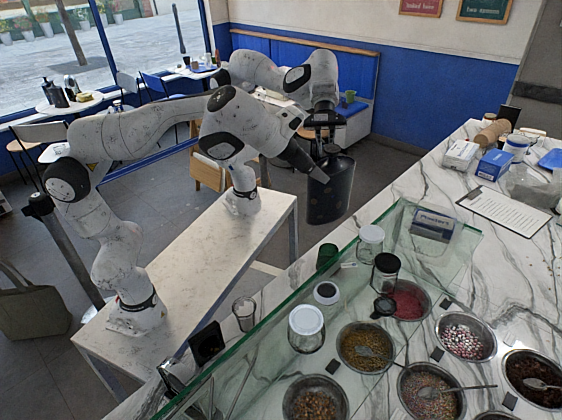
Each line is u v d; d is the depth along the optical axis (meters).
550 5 2.437
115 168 3.764
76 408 1.804
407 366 0.978
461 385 0.933
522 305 1.123
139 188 3.432
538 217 1.453
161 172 3.657
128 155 0.811
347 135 3.640
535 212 1.480
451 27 2.927
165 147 4.108
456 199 1.582
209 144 0.758
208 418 0.609
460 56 2.983
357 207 3.048
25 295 1.965
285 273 1.273
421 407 0.927
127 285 1.101
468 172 1.754
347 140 3.681
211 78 1.349
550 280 1.197
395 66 3.422
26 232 2.962
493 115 2.072
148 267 1.519
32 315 2.050
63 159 0.804
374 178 3.401
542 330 1.050
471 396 0.910
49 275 2.557
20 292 2.036
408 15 3.117
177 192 3.349
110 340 1.242
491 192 1.605
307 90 1.089
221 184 2.925
